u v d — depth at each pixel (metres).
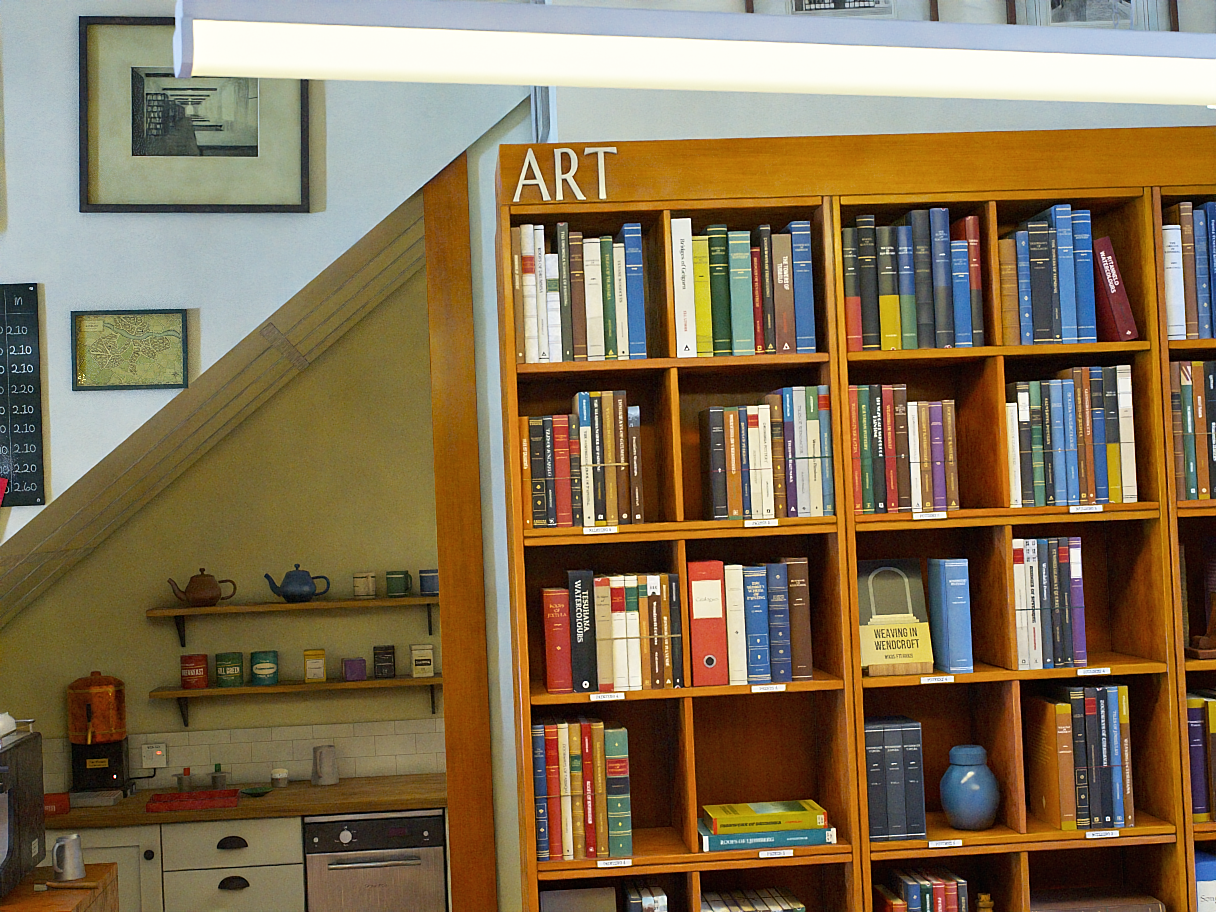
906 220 4.040
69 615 6.803
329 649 6.879
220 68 2.625
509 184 3.909
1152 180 4.027
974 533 4.208
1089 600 4.337
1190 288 4.031
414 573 6.914
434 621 6.914
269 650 6.776
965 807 4.010
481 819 5.314
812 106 4.465
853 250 3.971
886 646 4.024
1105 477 4.013
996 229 3.996
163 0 5.295
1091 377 4.018
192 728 6.828
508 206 3.902
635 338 3.930
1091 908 3.991
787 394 3.953
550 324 3.918
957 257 3.989
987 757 4.176
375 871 6.308
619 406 3.922
